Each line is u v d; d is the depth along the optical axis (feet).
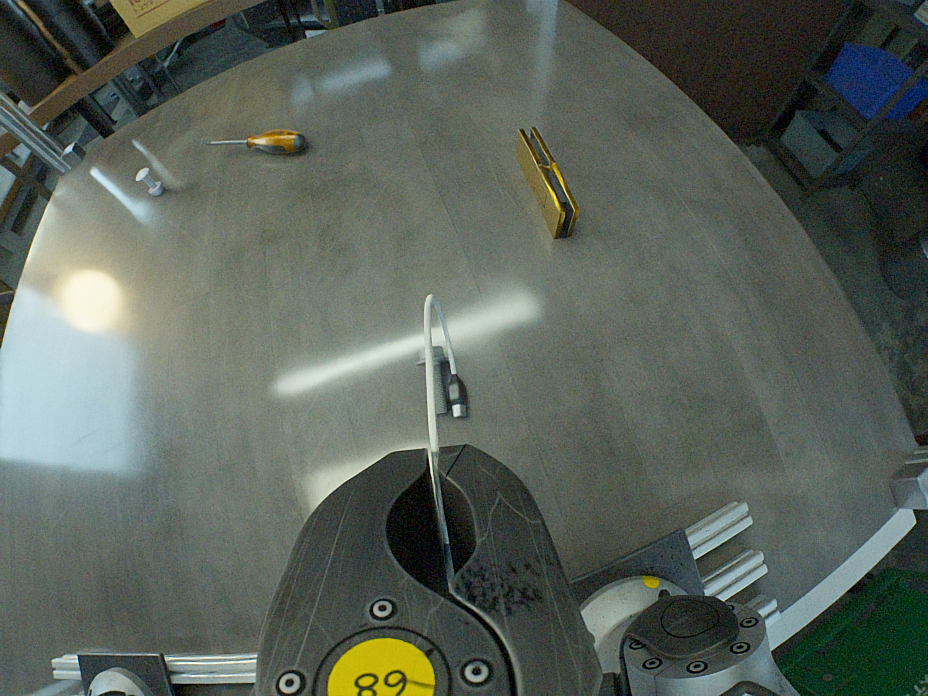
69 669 0.611
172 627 0.737
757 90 3.905
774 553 0.733
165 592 0.777
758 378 0.916
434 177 1.240
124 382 1.036
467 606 0.198
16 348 1.152
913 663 1.289
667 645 0.359
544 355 0.987
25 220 6.421
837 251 4.357
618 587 0.664
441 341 1.018
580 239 1.113
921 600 1.688
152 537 0.840
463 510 0.334
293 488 0.893
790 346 0.942
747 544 0.755
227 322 1.087
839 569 0.685
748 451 0.846
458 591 0.208
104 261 1.272
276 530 0.853
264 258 1.167
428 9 1.879
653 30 2.910
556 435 0.910
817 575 0.686
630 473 0.861
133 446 0.948
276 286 1.120
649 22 2.811
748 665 0.275
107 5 1.732
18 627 0.685
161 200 1.368
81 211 1.462
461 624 0.182
